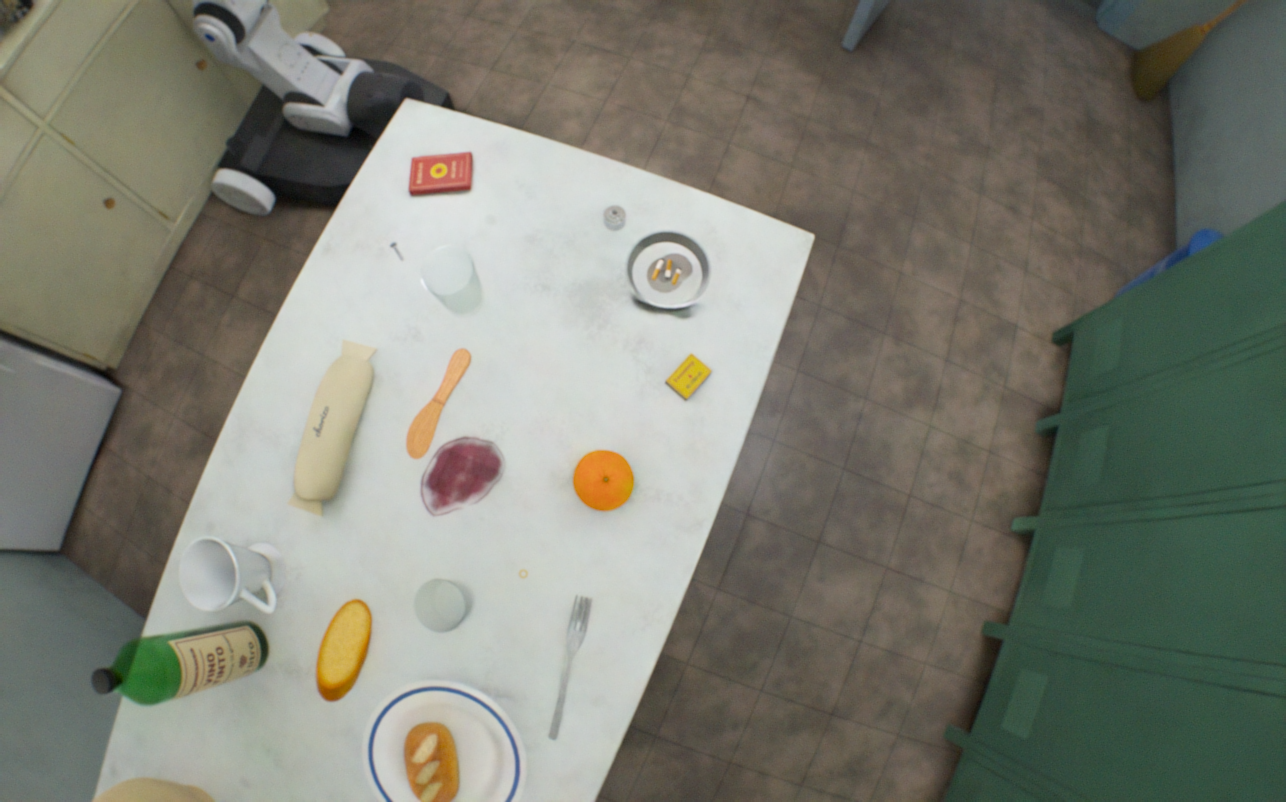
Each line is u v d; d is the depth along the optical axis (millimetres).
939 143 1785
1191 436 946
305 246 1712
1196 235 1302
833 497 1535
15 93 960
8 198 1051
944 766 1362
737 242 883
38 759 719
